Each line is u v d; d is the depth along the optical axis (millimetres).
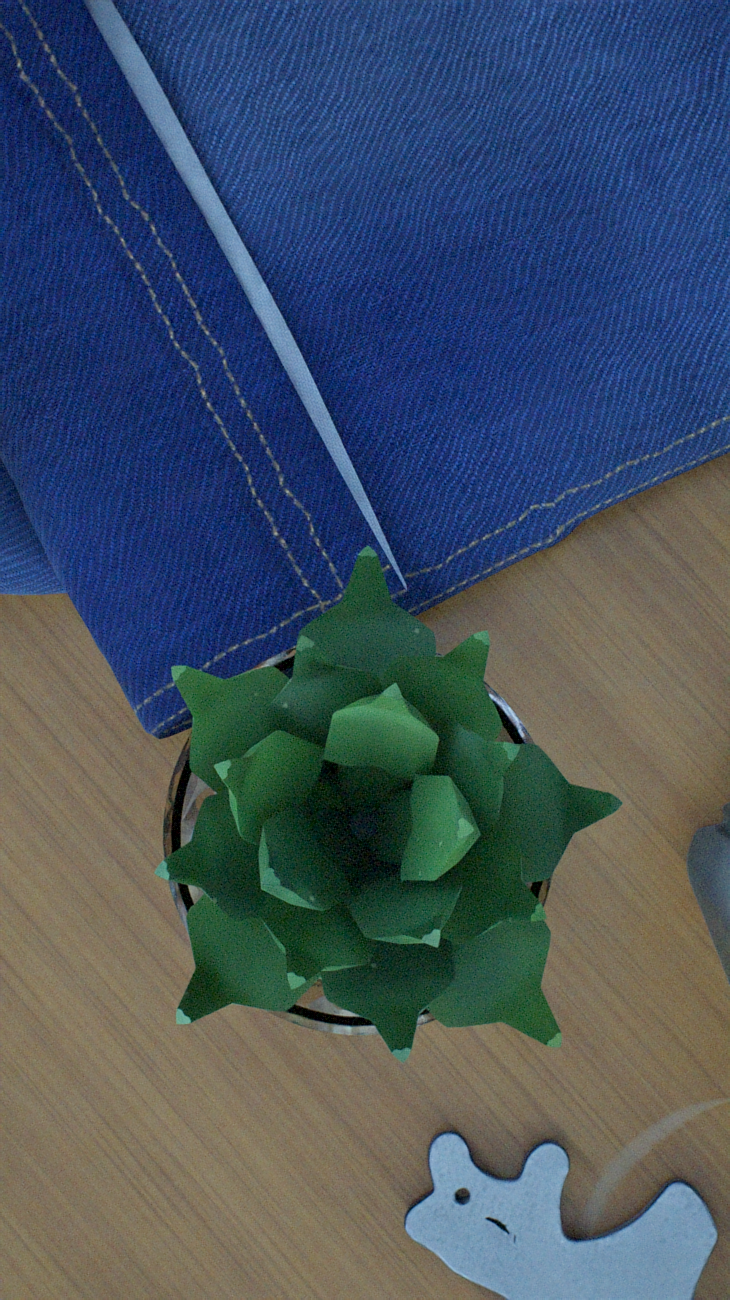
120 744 379
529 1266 363
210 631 355
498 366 370
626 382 373
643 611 382
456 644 381
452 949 303
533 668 381
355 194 376
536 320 373
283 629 356
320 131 375
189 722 368
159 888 376
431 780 278
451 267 375
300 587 358
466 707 293
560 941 374
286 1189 369
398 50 381
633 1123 370
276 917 281
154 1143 370
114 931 375
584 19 378
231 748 297
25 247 369
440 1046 372
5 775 379
